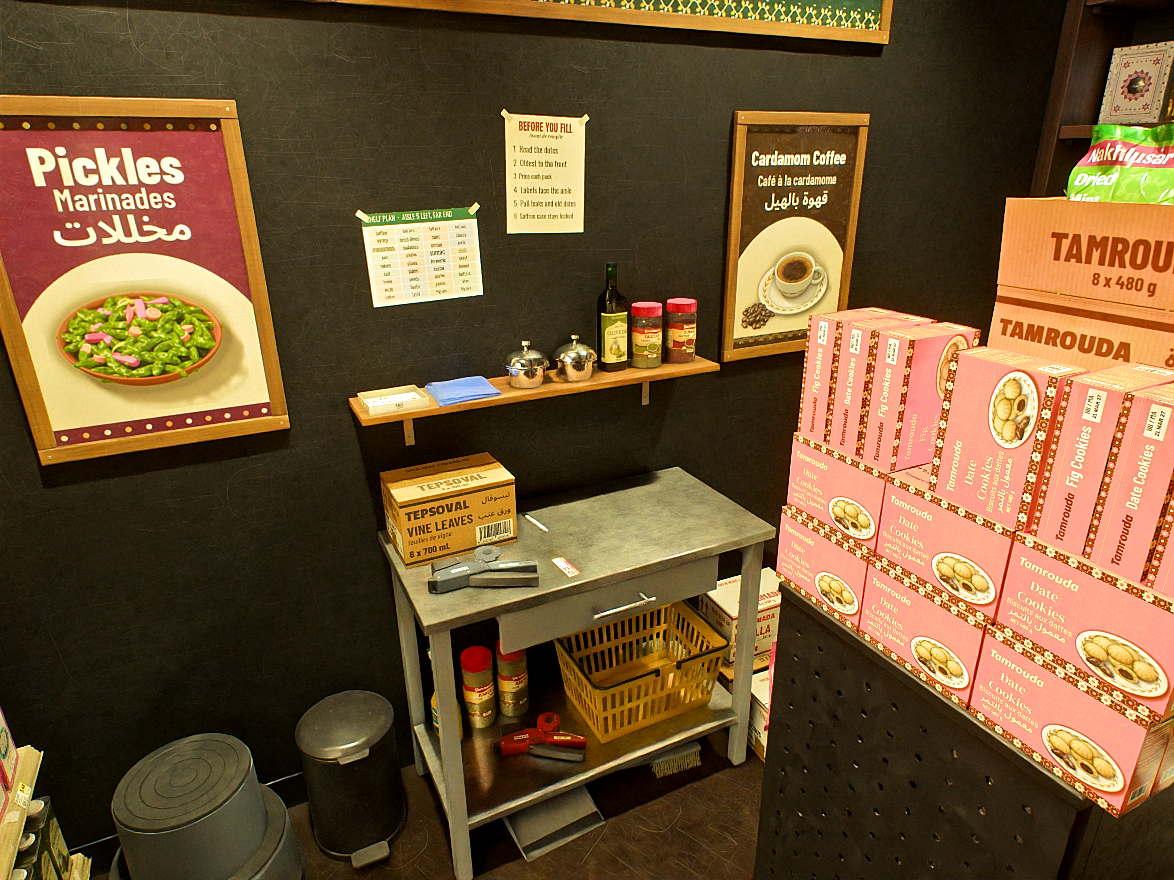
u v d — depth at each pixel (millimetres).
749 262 2234
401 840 2012
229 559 1823
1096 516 763
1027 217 952
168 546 1748
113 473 1646
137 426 1631
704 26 1914
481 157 1784
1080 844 865
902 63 2260
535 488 2157
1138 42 2586
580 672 2012
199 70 1481
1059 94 2551
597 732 2073
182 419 1667
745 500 2560
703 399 2332
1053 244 931
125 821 1589
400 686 2168
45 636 1691
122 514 1681
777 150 2150
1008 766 896
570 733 2106
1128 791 776
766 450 2528
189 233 1558
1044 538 817
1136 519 727
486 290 1897
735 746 2208
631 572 1767
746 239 2202
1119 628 753
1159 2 2408
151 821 1588
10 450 1544
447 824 2059
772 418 2492
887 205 2417
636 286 2092
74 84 1402
